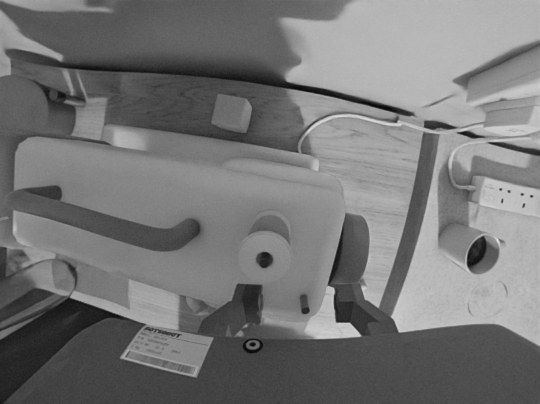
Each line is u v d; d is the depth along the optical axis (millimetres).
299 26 237
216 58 374
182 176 171
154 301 492
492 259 369
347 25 214
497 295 467
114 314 737
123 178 171
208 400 68
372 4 171
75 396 69
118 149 193
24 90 377
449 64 226
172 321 497
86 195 174
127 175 170
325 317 482
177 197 171
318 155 447
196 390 71
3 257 646
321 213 169
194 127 448
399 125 427
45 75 444
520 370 69
